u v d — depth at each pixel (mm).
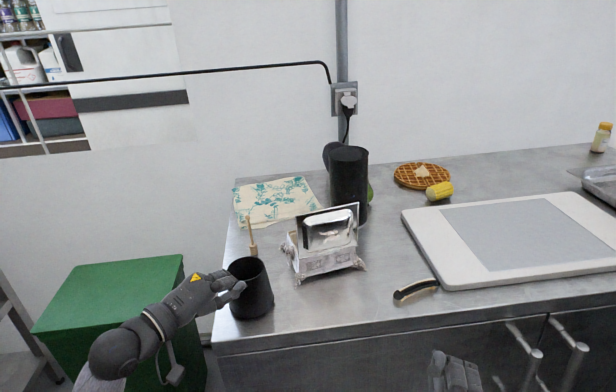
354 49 1203
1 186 1306
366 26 1174
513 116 1398
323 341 729
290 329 704
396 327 724
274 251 918
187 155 1328
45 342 1116
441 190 1053
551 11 1226
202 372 1547
